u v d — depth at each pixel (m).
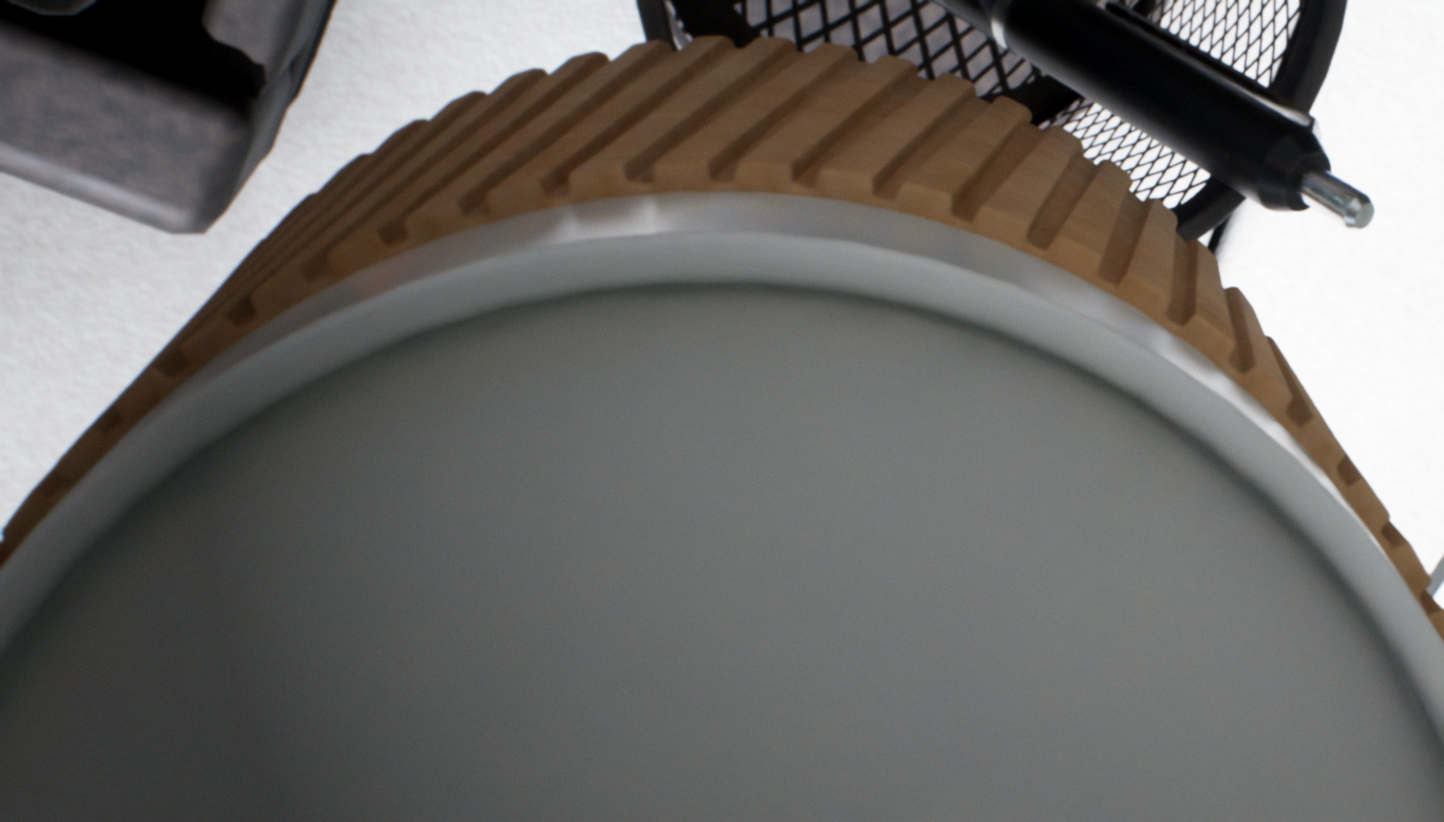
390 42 0.373
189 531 0.105
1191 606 0.111
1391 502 0.426
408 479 0.106
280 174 0.375
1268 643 0.112
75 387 0.377
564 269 0.104
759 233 0.106
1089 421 0.110
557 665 0.107
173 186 0.313
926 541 0.109
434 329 0.104
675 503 0.108
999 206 0.125
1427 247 0.416
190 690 0.105
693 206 0.114
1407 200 0.413
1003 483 0.110
